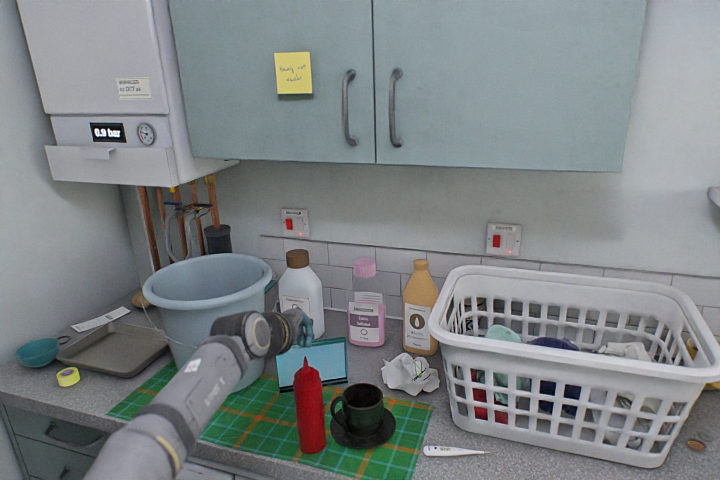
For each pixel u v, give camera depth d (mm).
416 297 1229
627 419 869
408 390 1123
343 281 1490
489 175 1246
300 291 1321
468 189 1276
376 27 905
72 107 1246
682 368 783
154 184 1212
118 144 1245
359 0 898
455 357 932
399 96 933
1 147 1290
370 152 991
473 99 891
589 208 1193
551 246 1255
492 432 990
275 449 986
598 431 902
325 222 1451
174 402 488
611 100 819
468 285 1198
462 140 922
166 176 1191
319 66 965
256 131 1061
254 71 1015
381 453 966
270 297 1465
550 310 1304
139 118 1196
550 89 844
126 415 1098
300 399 924
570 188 1192
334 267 1484
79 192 1523
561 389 885
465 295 1198
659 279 1187
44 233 1425
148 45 1111
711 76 1025
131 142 1229
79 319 1562
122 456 423
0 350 1333
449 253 1345
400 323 1442
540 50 829
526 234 1265
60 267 1483
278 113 1029
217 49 1026
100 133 1251
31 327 1412
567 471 910
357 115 974
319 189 1420
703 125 1058
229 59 1024
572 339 1312
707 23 997
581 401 883
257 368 1181
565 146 867
